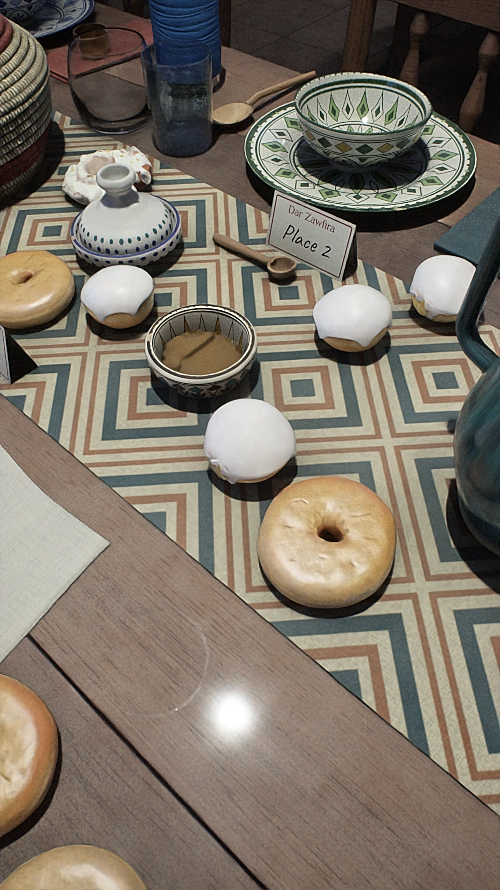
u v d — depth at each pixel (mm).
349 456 435
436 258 498
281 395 469
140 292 488
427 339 501
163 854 299
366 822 306
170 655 357
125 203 529
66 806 312
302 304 529
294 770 320
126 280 487
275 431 401
